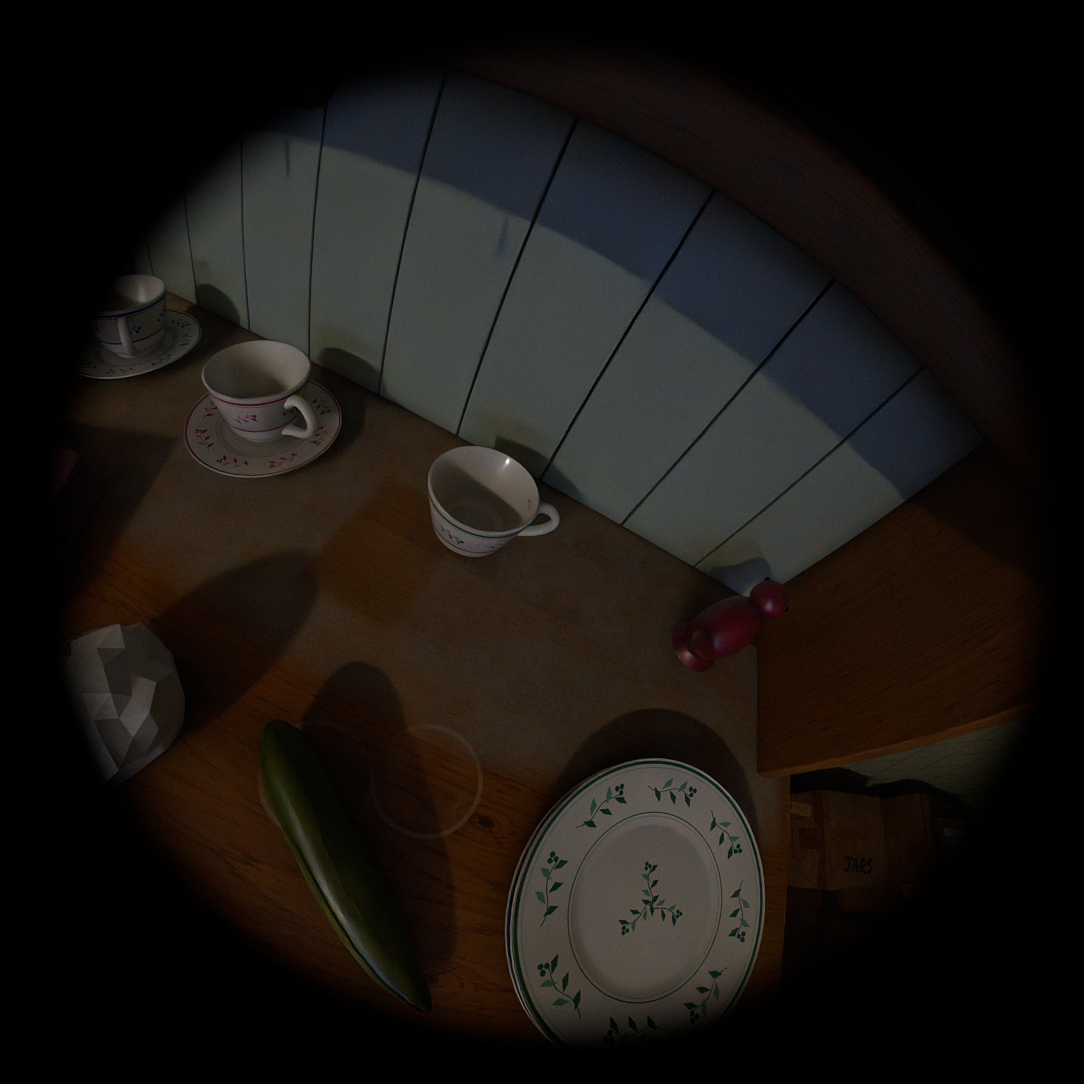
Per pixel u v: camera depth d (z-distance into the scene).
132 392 0.245
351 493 0.295
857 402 0.242
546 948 0.154
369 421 0.347
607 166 0.187
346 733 0.201
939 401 0.215
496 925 0.168
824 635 0.309
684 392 0.286
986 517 0.200
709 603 0.397
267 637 0.209
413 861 0.174
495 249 0.244
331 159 0.209
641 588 0.368
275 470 0.259
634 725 0.282
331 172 0.216
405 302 0.290
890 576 0.267
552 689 0.274
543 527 0.319
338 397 0.346
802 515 0.328
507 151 0.192
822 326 0.216
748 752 0.307
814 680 0.295
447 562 0.299
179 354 0.273
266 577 0.229
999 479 0.198
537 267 0.247
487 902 0.175
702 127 0.079
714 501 0.349
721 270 0.215
